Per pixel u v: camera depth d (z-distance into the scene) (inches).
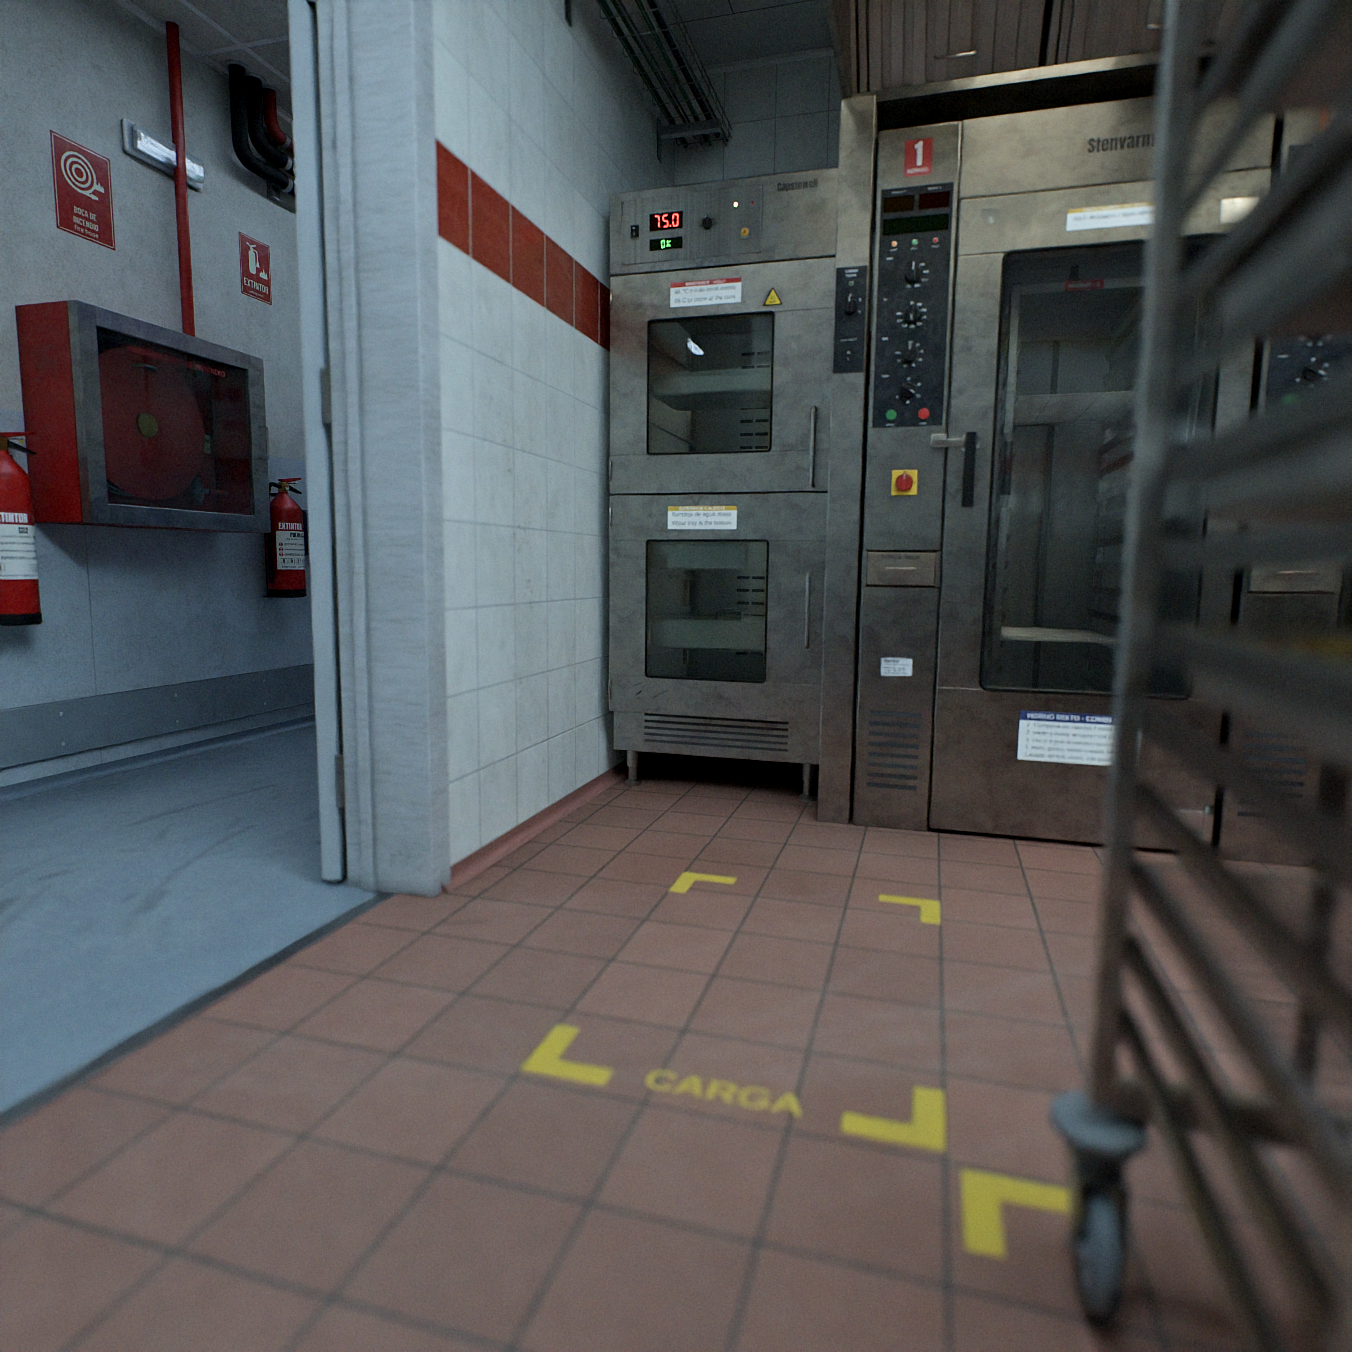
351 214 70.35
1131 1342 32.94
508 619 88.30
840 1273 36.01
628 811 103.89
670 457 105.98
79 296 112.59
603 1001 58.35
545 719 97.98
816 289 98.92
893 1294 35.00
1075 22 84.40
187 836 92.44
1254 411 84.56
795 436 101.44
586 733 110.02
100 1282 35.13
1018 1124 45.87
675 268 103.24
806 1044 53.36
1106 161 84.80
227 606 138.60
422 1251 36.91
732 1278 35.70
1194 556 27.58
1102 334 113.81
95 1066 50.06
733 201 100.28
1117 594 100.83
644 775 122.01
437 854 76.45
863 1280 35.67
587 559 107.72
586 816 101.60
